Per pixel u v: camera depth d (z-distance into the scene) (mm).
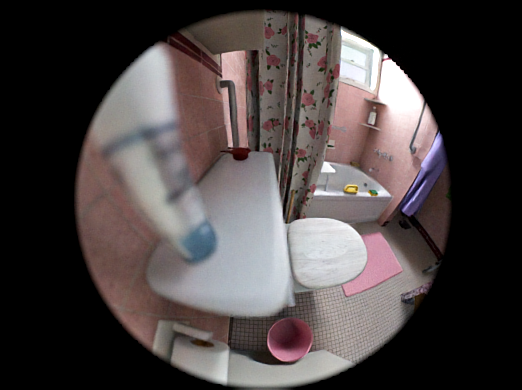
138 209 61
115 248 77
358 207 962
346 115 1031
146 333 70
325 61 295
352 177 1403
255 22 108
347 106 961
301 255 459
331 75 321
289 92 409
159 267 112
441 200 544
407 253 694
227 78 401
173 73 126
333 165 1390
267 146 635
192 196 93
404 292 443
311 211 993
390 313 376
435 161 352
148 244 133
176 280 104
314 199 891
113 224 79
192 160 265
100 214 63
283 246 150
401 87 448
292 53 278
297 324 432
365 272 675
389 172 888
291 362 237
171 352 84
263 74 379
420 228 831
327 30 183
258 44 203
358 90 811
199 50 159
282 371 179
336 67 279
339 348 321
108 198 74
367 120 1015
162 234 80
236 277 116
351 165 1383
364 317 429
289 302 147
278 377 146
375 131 987
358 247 459
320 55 294
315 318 503
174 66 120
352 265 397
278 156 675
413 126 495
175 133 64
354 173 1366
